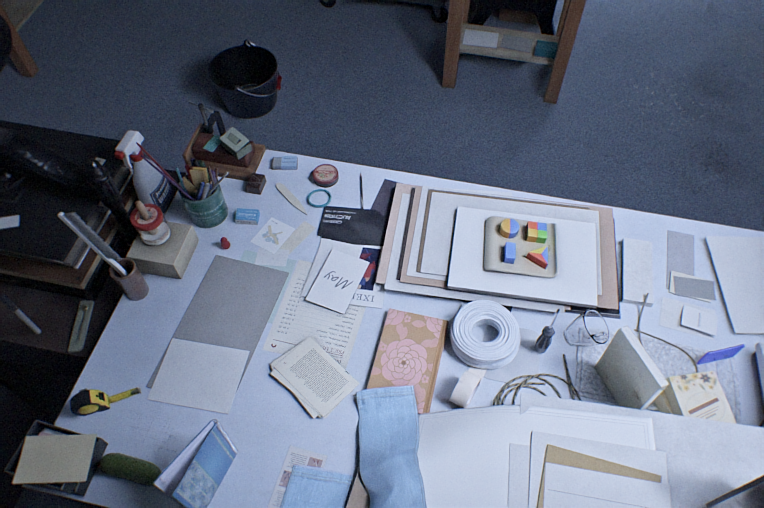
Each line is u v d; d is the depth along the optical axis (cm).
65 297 170.1
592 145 307.5
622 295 165.2
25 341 162.9
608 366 147.8
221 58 311.9
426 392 149.2
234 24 357.6
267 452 143.5
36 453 134.1
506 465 132.3
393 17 361.6
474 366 153.4
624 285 165.9
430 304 164.7
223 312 162.9
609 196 290.1
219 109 320.2
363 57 342.5
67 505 215.2
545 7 327.6
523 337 159.4
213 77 307.2
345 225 177.8
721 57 343.6
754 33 354.9
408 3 368.8
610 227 174.2
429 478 131.1
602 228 174.0
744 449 134.4
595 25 358.3
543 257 162.0
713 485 130.4
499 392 151.0
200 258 172.3
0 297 148.0
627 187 293.1
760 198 289.8
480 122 315.8
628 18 361.9
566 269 164.3
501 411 139.4
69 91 327.0
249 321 161.5
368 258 172.0
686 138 310.3
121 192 178.8
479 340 159.1
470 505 128.1
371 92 327.5
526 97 325.8
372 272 169.5
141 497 138.0
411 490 129.3
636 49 347.0
